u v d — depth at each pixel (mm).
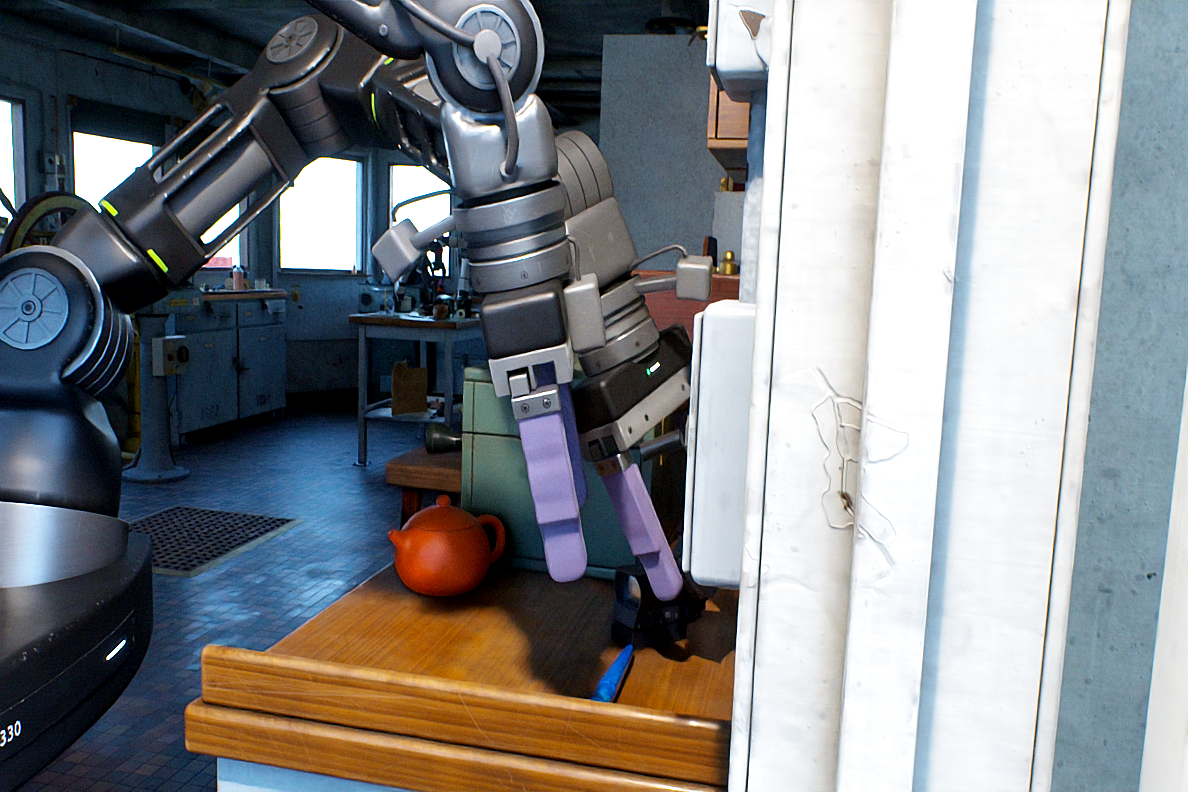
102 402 6845
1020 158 326
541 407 560
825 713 362
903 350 328
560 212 581
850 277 342
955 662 349
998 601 344
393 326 6307
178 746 2741
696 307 1292
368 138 884
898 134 320
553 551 590
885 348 329
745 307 438
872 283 332
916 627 337
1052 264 327
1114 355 509
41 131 6247
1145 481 513
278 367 7970
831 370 347
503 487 981
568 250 590
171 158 7317
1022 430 335
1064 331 329
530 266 569
